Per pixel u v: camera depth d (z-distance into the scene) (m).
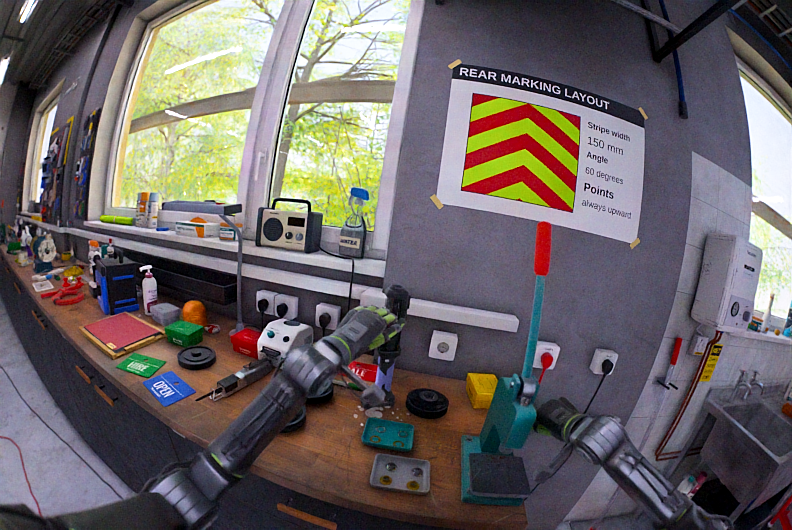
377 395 0.398
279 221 1.054
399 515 0.425
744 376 0.770
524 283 0.876
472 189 0.853
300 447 0.550
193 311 0.949
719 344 0.795
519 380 0.479
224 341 0.944
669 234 0.748
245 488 0.515
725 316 0.615
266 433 0.329
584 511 1.057
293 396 0.360
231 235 1.116
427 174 0.869
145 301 0.949
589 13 0.639
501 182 0.834
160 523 0.159
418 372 0.986
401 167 0.878
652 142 0.703
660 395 0.851
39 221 1.548
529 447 0.971
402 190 0.890
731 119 0.604
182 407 0.554
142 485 0.719
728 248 0.612
